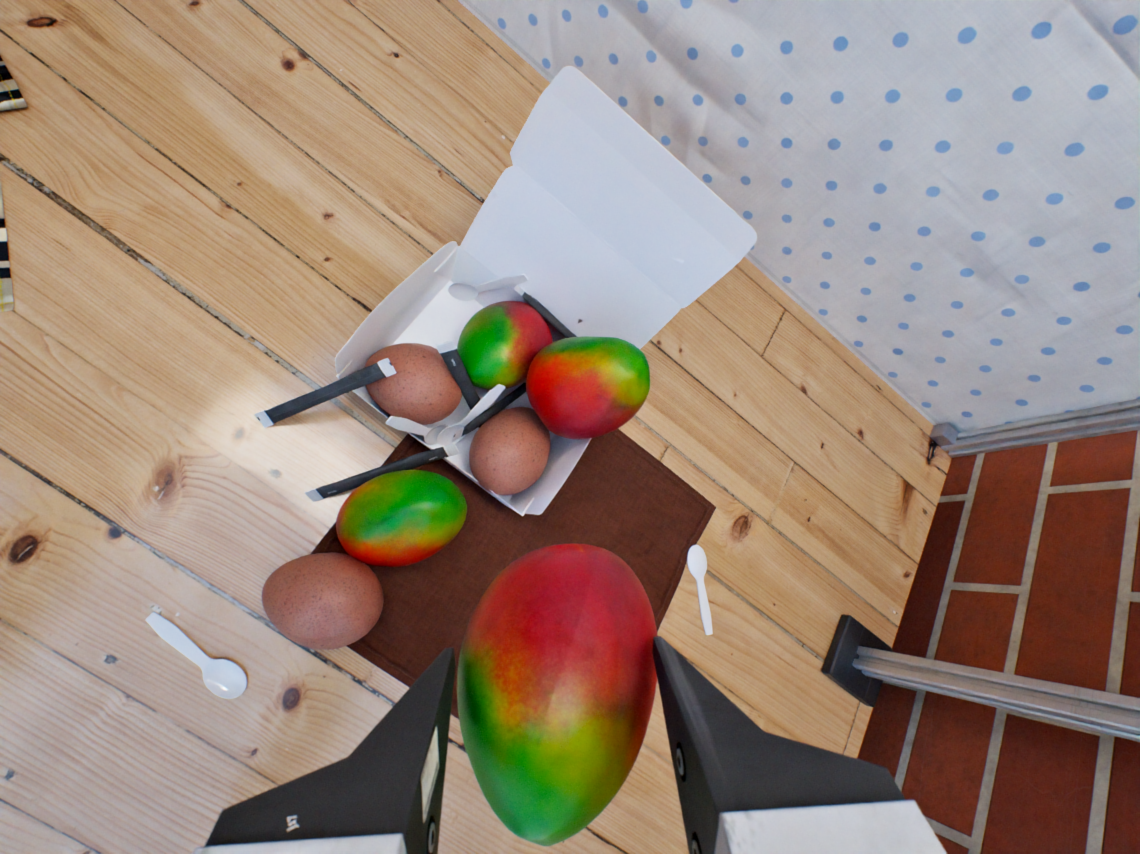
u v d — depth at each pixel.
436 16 0.539
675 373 0.545
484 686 0.152
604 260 0.409
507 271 0.445
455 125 0.520
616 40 0.498
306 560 0.361
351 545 0.362
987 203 0.441
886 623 0.568
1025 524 0.578
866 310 0.581
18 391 0.362
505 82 0.551
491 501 0.453
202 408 0.397
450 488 0.370
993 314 0.511
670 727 0.148
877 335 0.599
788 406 0.586
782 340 0.603
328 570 0.352
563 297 0.442
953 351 0.564
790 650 0.522
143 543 0.367
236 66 0.460
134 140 0.420
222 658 0.369
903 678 0.482
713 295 0.583
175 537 0.374
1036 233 0.440
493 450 0.404
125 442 0.376
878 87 0.419
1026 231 0.442
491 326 0.407
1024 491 0.600
